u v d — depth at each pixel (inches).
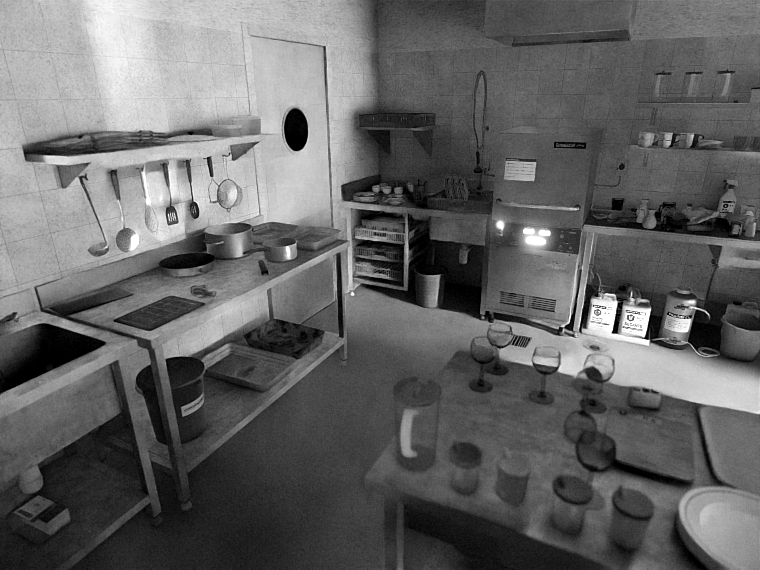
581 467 46.96
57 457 91.14
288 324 131.85
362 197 164.54
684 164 143.87
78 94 84.34
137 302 85.88
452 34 160.89
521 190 137.47
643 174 149.42
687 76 136.83
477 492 44.12
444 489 44.49
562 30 119.06
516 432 51.91
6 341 74.61
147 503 80.89
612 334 144.94
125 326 76.88
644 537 39.49
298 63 135.81
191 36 103.07
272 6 123.20
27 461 63.75
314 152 149.19
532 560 43.31
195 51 104.57
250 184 126.18
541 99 155.31
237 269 101.87
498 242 145.45
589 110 150.33
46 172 81.67
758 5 125.56
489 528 41.27
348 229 170.65
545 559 42.63
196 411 90.09
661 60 138.28
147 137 88.52
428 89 170.26
